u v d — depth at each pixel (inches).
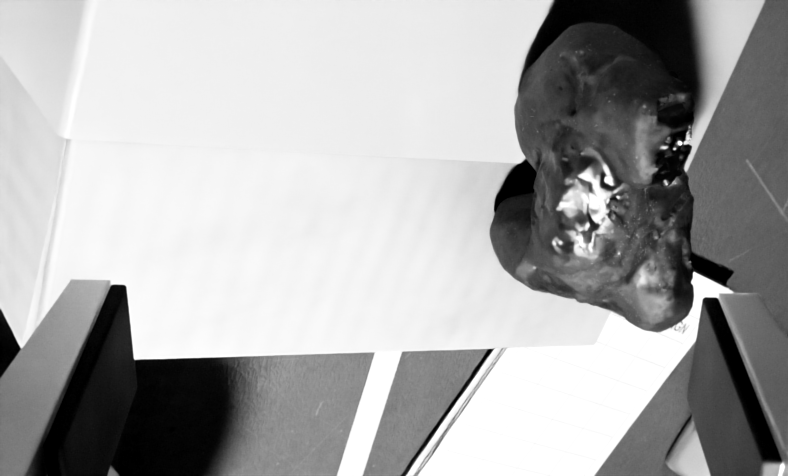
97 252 9.29
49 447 5.08
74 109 8.47
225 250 9.88
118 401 6.05
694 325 21.71
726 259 21.73
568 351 20.27
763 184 21.13
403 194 10.47
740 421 5.41
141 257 9.51
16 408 5.23
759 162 20.75
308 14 9.02
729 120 19.77
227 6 8.65
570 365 20.49
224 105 9.06
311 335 10.90
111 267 9.43
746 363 5.62
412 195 10.53
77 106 8.47
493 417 20.17
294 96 9.33
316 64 9.28
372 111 9.78
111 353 5.88
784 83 19.98
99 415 5.68
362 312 11.04
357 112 9.71
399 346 11.55
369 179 10.19
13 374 5.44
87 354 5.63
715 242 21.31
